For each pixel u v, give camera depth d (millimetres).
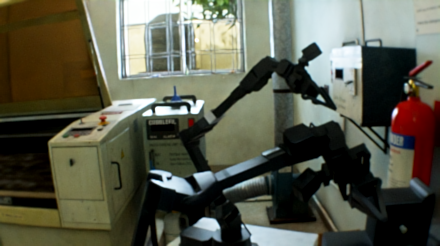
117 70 3882
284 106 2499
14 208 1479
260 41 3797
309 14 2874
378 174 1640
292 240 1224
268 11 3734
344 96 1397
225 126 3974
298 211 2777
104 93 2308
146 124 1869
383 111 1211
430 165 927
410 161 924
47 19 1885
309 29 2927
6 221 1492
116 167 1617
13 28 1905
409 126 912
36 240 1592
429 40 970
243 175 631
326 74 2523
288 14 2405
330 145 624
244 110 3938
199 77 3882
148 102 2446
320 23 2564
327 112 2555
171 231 2040
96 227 1478
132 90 3921
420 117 896
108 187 1483
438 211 947
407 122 915
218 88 3900
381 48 1170
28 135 2347
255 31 3779
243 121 3960
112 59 3861
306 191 603
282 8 2374
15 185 1709
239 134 3987
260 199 3195
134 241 610
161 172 658
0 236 1599
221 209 1094
